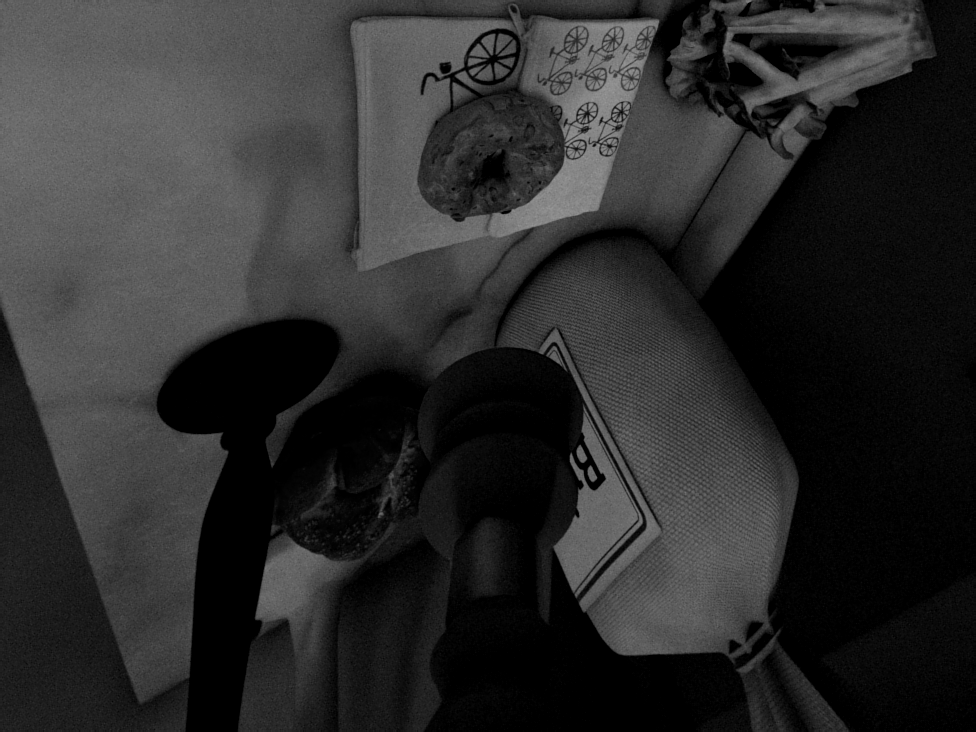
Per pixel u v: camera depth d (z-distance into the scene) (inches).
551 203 12.17
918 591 12.09
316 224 9.24
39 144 6.15
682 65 11.40
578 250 14.21
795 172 15.82
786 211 16.01
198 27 6.36
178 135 6.99
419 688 19.58
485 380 2.80
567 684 20.98
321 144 8.33
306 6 6.93
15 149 6.04
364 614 21.00
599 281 13.16
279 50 7.08
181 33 6.30
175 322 8.78
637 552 9.33
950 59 12.23
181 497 11.73
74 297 7.51
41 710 16.52
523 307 13.90
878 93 13.70
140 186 7.10
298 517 11.54
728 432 10.08
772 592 10.04
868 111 13.91
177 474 11.17
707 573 8.91
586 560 10.37
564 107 10.49
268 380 9.98
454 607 1.97
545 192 11.80
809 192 15.34
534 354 2.90
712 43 10.14
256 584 7.48
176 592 14.09
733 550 9.09
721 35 9.32
